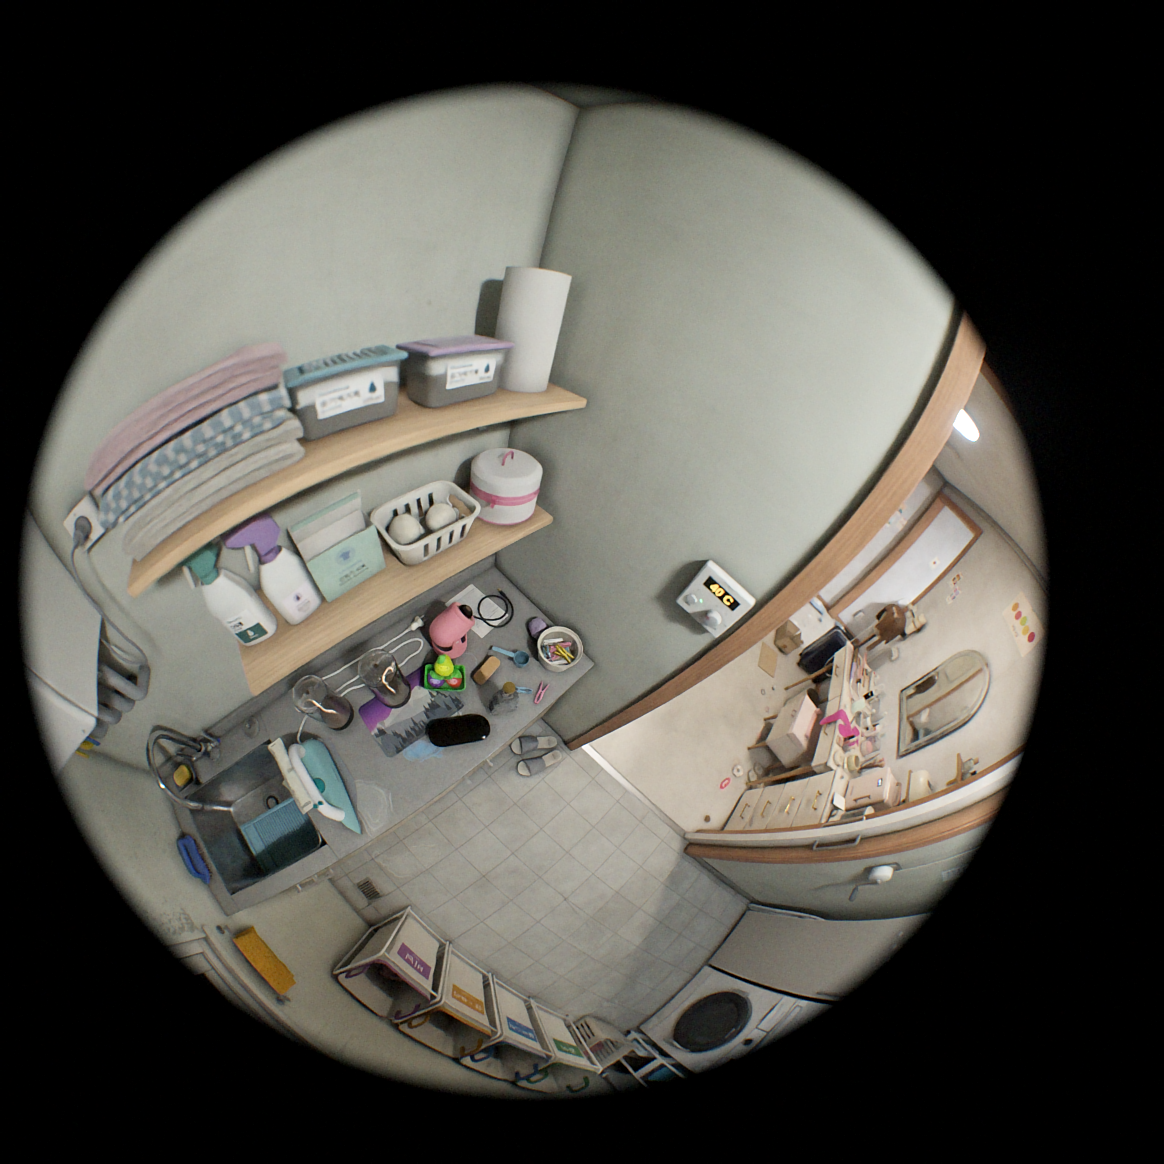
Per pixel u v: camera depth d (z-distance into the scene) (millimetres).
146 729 315
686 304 299
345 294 258
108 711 163
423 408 389
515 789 1413
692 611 585
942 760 376
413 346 319
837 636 1790
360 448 306
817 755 1073
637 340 395
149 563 158
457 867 1103
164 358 112
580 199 240
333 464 287
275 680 414
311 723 699
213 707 519
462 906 968
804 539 366
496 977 695
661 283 299
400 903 908
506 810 1336
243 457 224
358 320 308
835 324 162
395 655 884
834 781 824
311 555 480
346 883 897
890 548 1864
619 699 989
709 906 998
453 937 837
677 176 122
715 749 1672
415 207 187
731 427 375
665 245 243
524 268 300
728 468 415
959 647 567
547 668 940
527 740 1523
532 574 1004
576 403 503
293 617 455
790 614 427
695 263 240
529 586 1055
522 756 1528
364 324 321
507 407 425
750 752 1671
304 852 589
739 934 760
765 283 195
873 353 143
